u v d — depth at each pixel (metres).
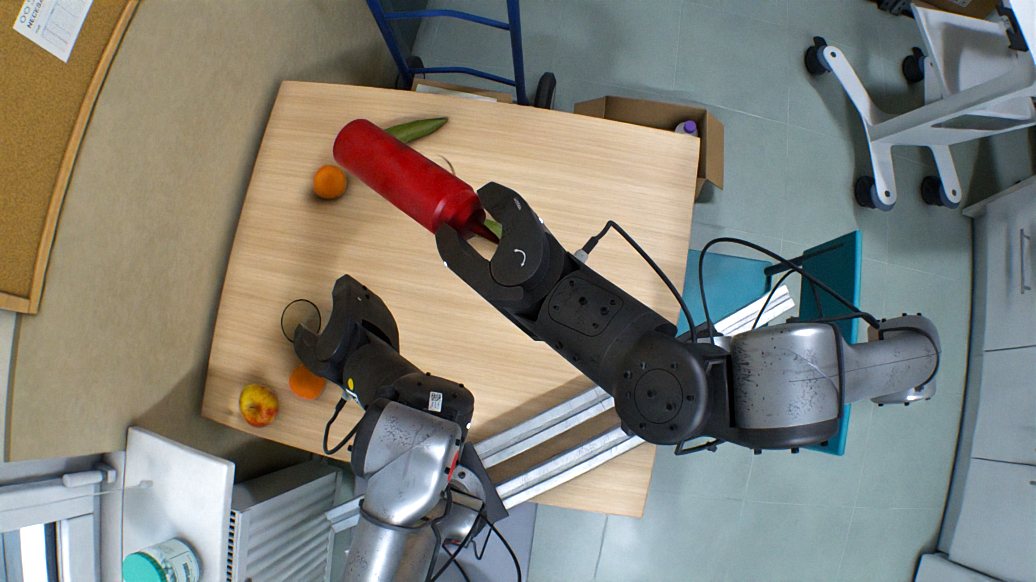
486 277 0.445
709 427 0.349
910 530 1.583
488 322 0.966
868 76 1.842
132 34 0.598
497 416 0.941
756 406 0.318
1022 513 1.139
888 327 0.451
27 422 0.502
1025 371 1.291
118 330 0.697
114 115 0.610
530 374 0.952
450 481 0.836
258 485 1.103
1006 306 1.440
